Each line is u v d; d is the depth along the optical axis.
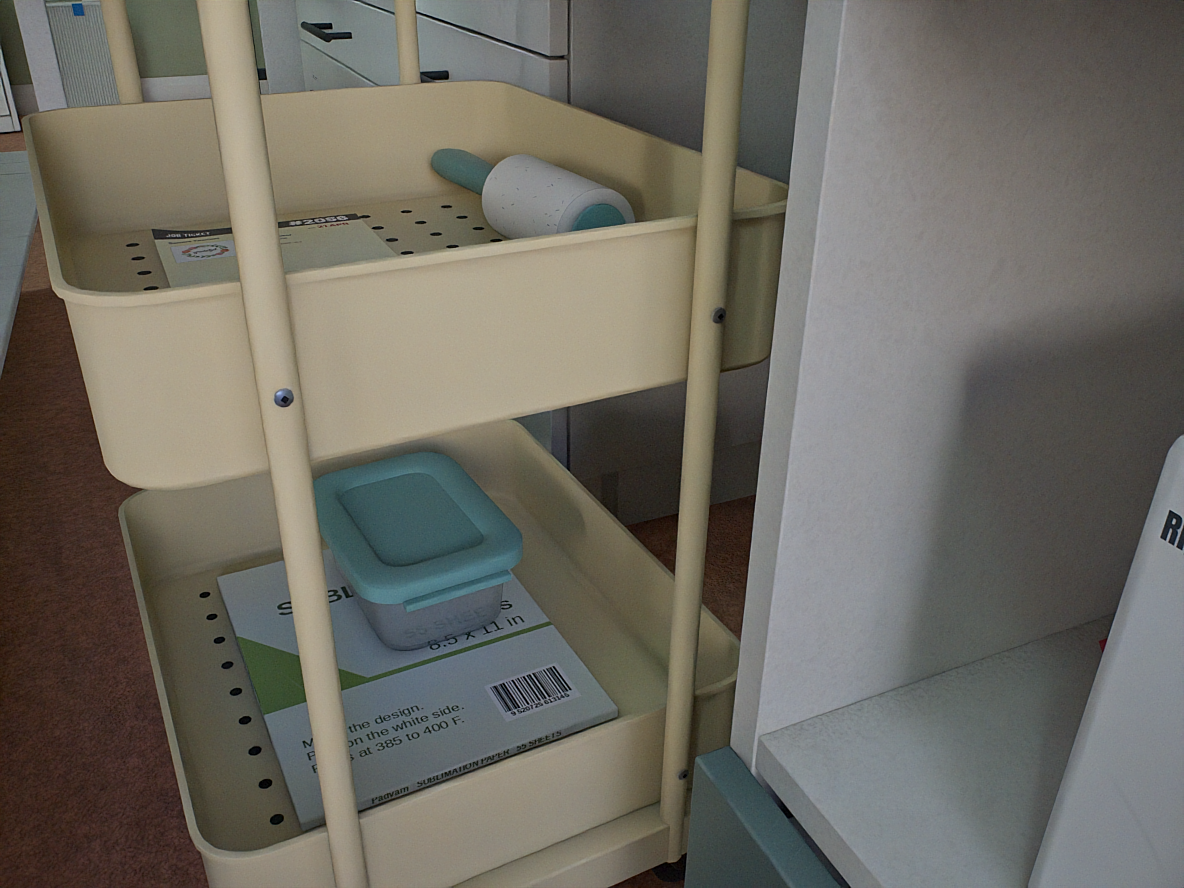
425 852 0.559
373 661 0.739
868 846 0.369
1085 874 0.313
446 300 0.422
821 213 0.314
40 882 0.702
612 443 1.052
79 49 3.006
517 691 0.713
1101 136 0.349
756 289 0.496
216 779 0.653
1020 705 0.435
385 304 0.410
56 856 0.721
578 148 0.695
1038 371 0.390
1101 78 0.338
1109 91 0.342
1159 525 0.266
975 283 0.355
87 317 0.371
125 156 0.697
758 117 0.954
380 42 1.324
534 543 0.895
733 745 0.438
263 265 0.362
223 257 0.653
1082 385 0.405
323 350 0.406
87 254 0.667
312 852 0.520
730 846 0.415
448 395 0.441
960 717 0.428
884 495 0.385
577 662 0.740
